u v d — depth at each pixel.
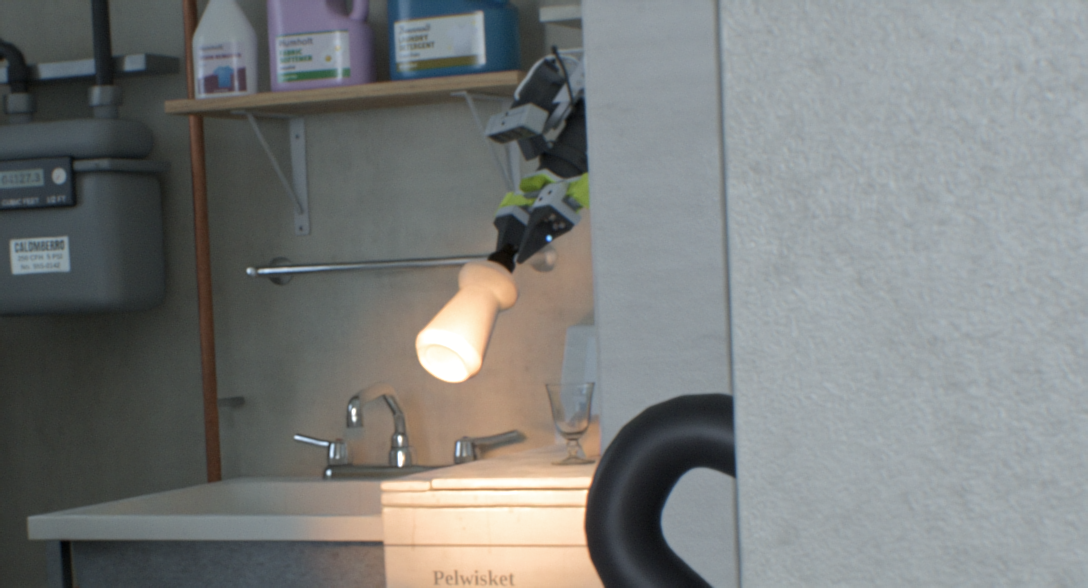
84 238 3.693
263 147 3.776
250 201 3.793
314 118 3.735
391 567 2.843
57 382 3.968
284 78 3.545
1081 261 0.557
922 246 0.575
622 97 1.257
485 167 3.622
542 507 2.759
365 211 3.710
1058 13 0.556
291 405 3.789
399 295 3.696
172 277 3.862
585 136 2.692
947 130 0.570
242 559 3.174
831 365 0.589
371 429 3.733
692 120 1.242
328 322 3.751
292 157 3.752
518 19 3.450
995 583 0.573
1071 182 0.557
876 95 0.578
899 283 0.579
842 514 0.590
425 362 2.620
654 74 1.249
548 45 3.565
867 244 0.582
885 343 0.582
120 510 3.428
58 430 3.974
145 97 3.859
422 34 3.447
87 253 3.693
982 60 0.565
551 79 2.693
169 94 3.840
